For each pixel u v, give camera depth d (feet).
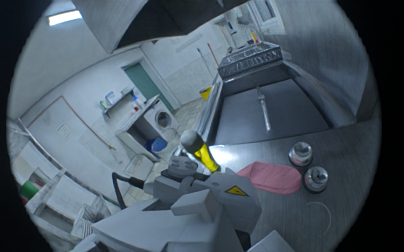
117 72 6.737
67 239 0.251
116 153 6.027
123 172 6.104
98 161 4.984
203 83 9.613
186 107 11.001
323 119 0.887
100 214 1.311
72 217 1.320
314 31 0.567
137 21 1.026
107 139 5.717
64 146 3.522
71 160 3.704
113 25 0.539
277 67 1.830
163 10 1.532
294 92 1.511
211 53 7.474
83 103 4.693
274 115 1.481
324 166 0.416
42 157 2.210
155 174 5.844
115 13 0.464
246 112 1.917
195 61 8.346
